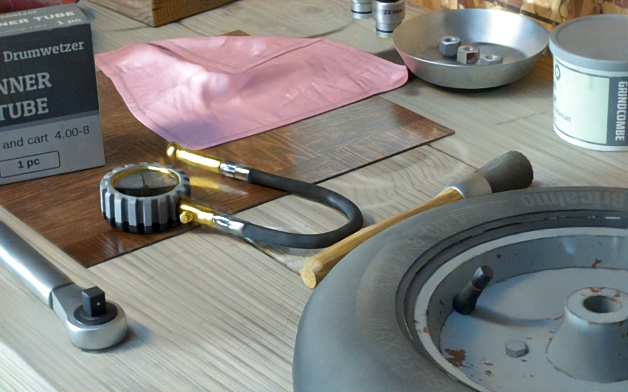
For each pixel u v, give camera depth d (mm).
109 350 1148
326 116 1490
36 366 1132
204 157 1387
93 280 1238
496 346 1044
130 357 1139
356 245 1221
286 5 1762
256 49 1632
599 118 1397
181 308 1197
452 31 1613
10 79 1347
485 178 1307
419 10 1735
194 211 1290
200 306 1198
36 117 1369
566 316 1011
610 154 1406
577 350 1003
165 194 1292
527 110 1494
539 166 1389
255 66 1600
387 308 1011
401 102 1519
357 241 1225
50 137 1381
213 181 1377
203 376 1114
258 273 1239
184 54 1627
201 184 1373
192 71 1560
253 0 1779
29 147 1378
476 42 1611
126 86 1563
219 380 1109
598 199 1131
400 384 935
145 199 1284
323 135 1453
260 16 1734
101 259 1261
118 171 1327
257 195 1351
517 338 1051
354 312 1007
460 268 1080
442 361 974
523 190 1152
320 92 1537
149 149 1438
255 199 1345
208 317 1184
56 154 1390
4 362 1164
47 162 1390
